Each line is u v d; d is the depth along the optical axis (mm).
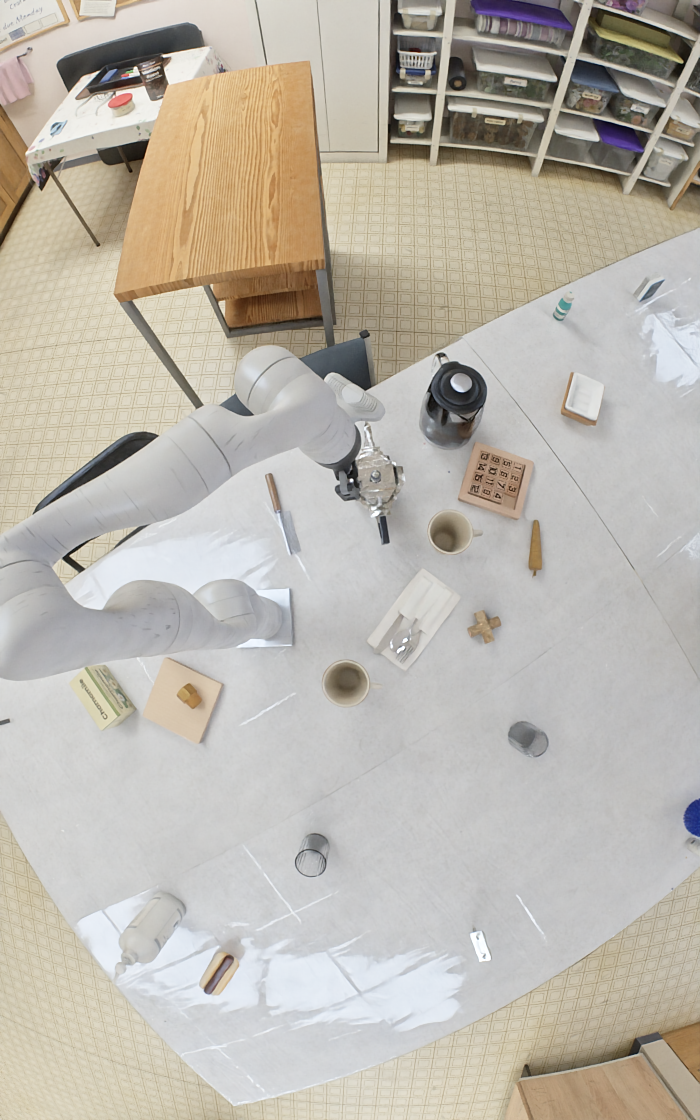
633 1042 1390
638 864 935
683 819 934
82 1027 1443
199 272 952
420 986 894
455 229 2117
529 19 1264
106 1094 1340
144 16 1377
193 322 2038
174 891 946
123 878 950
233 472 420
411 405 1144
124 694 1024
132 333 2039
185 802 987
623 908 915
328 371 1191
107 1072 1382
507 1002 876
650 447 1118
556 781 982
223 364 1992
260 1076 834
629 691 1014
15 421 1977
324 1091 1396
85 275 2124
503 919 924
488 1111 1340
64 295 2105
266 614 878
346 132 2020
